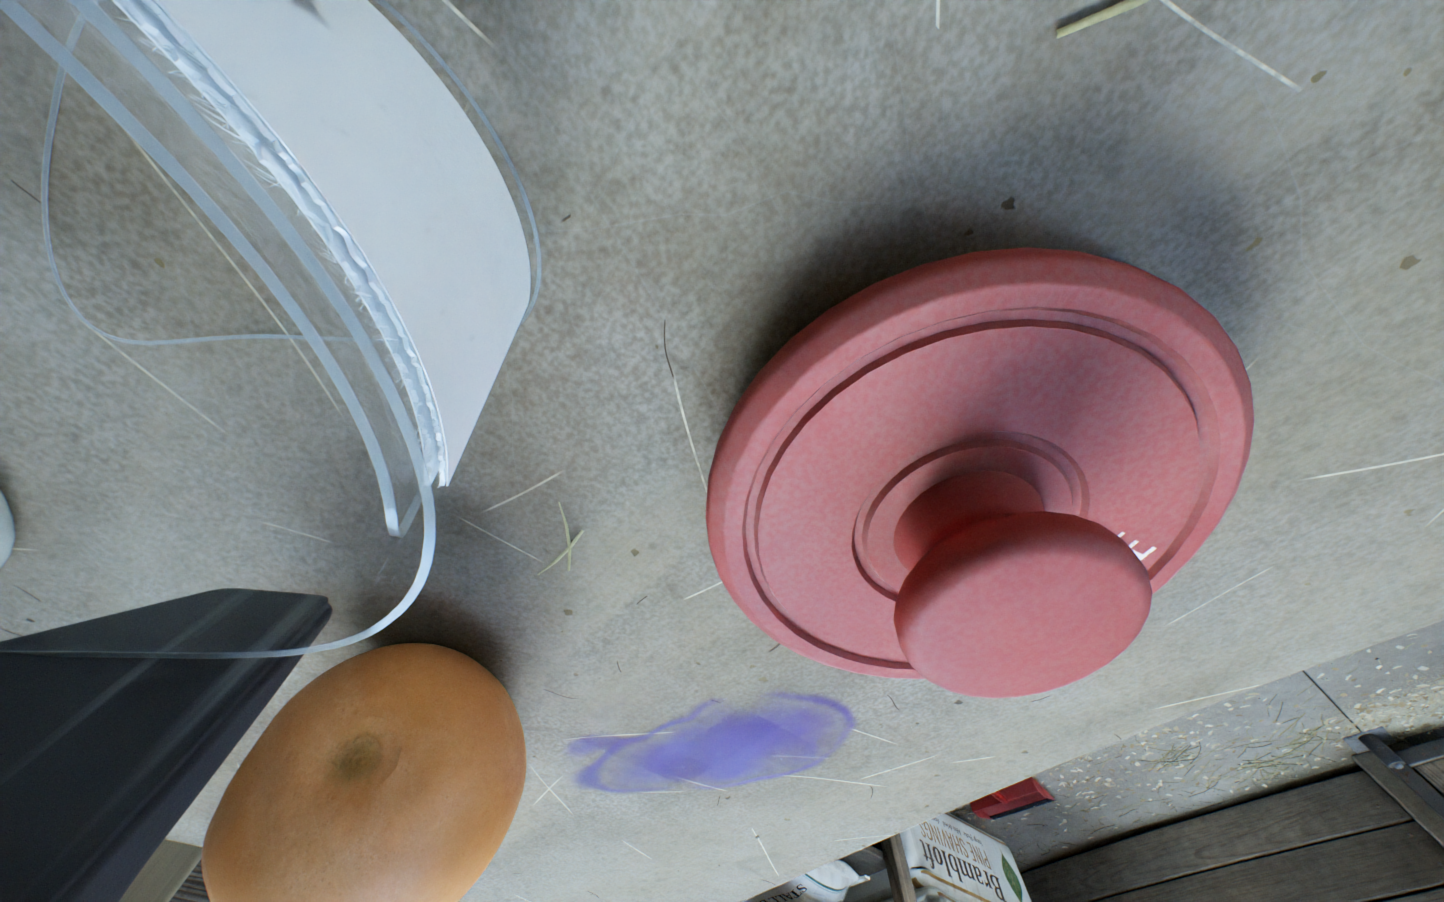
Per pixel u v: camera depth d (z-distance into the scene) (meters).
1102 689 0.179
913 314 0.089
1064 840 2.155
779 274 0.106
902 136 0.093
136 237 0.102
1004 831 2.123
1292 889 1.753
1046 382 0.095
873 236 0.102
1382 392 0.120
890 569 0.119
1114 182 0.097
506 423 0.124
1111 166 0.096
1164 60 0.088
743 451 0.103
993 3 0.084
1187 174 0.097
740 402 0.104
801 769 0.206
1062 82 0.089
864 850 1.547
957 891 1.745
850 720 0.188
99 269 0.106
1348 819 1.750
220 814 0.121
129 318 0.111
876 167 0.096
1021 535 0.082
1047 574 0.083
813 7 0.084
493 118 0.092
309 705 0.130
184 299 0.109
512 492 0.135
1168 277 0.106
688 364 0.116
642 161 0.095
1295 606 0.156
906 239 0.102
